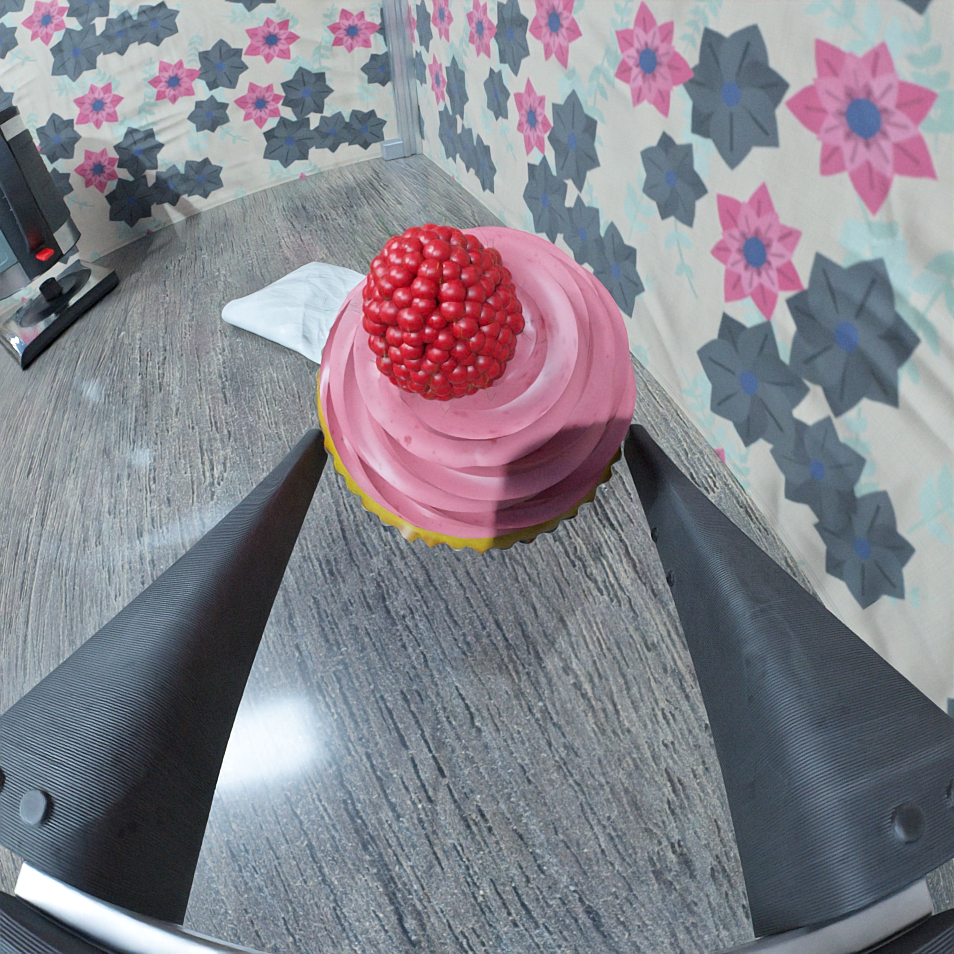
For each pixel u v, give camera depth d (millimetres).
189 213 588
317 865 178
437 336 50
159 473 313
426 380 55
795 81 135
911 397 152
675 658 231
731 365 262
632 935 153
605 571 261
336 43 479
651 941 150
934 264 120
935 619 160
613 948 150
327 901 167
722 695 54
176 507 296
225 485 304
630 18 194
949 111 81
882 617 195
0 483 318
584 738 212
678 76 192
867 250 147
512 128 381
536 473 76
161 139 480
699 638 63
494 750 211
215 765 52
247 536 71
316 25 447
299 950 150
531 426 66
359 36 482
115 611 252
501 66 344
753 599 55
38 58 288
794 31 118
